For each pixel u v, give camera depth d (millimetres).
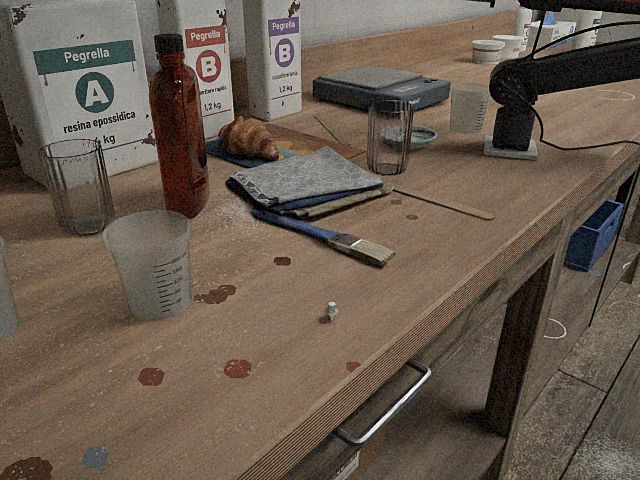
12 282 531
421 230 635
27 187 743
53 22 649
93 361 430
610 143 913
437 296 513
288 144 902
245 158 841
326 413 405
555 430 1466
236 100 1101
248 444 359
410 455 1178
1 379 412
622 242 2047
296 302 504
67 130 704
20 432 367
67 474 337
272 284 530
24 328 467
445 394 1340
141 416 380
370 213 675
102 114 733
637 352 1753
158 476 337
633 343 1794
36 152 710
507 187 751
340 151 872
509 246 614
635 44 760
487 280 594
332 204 658
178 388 404
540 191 740
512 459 1382
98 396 396
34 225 641
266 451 357
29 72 647
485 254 585
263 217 656
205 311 490
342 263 567
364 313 489
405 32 1476
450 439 1217
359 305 500
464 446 1200
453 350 715
